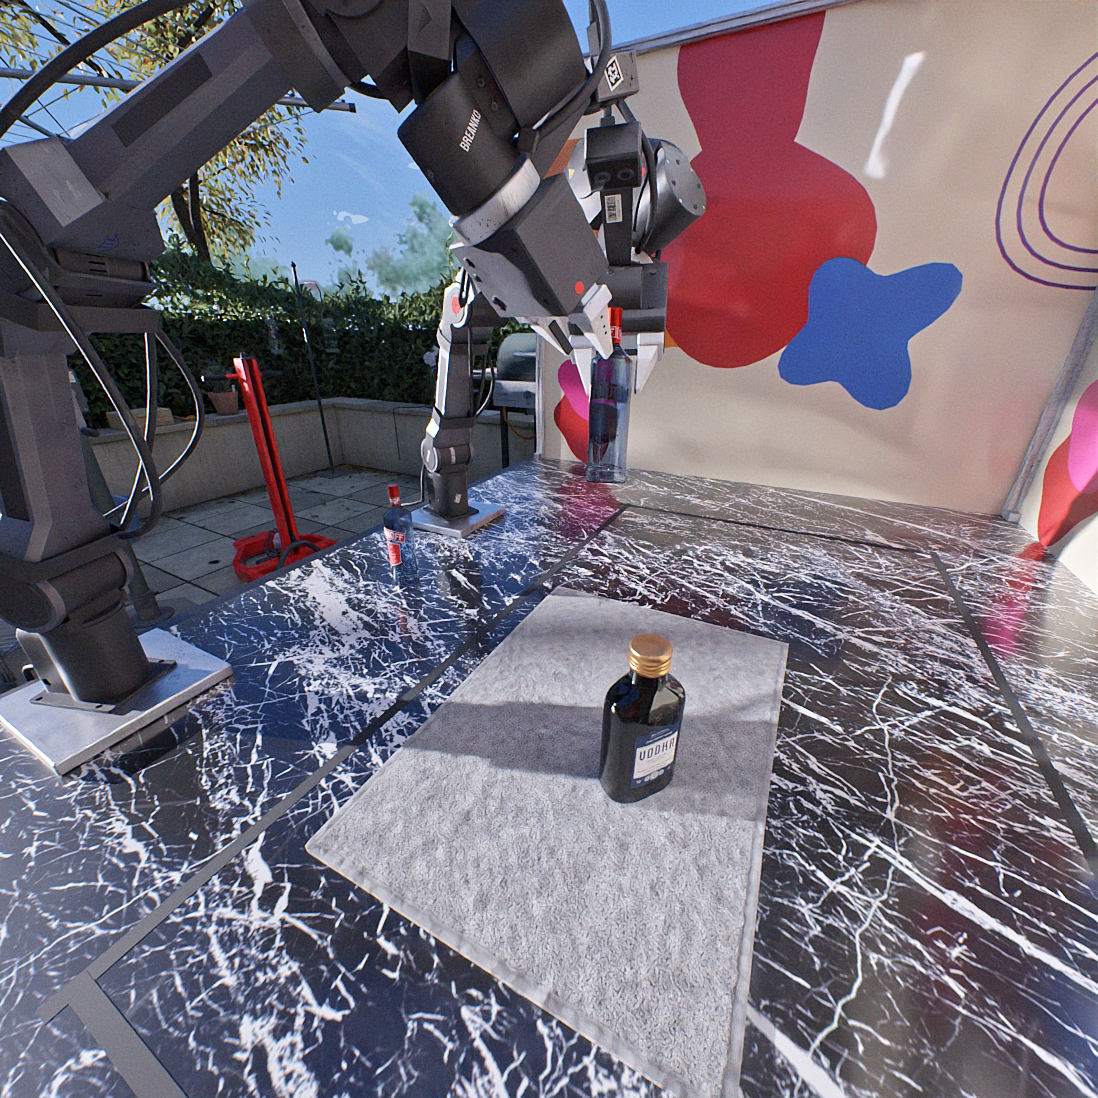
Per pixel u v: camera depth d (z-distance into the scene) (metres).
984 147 0.801
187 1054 0.246
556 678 0.512
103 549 0.439
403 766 0.408
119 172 0.285
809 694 0.495
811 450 1.095
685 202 0.417
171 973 0.278
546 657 0.545
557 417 1.361
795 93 0.884
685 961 0.281
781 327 1.033
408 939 0.295
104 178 0.286
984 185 0.818
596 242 0.321
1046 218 0.799
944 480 1.000
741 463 1.176
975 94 0.784
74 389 1.565
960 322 0.897
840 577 0.730
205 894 0.318
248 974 0.278
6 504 0.379
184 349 3.410
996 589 0.695
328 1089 0.235
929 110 0.814
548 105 0.275
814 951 0.288
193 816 0.369
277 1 0.242
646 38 0.939
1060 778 0.399
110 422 2.917
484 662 0.537
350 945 0.292
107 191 0.291
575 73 0.265
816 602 0.663
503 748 0.426
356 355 4.316
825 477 1.102
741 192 0.977
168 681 0.492
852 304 0.962
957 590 0.692
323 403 3.952
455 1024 0.258
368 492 3.513
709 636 0.583
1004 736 0.442
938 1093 0.232
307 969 0.280
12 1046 0.248
